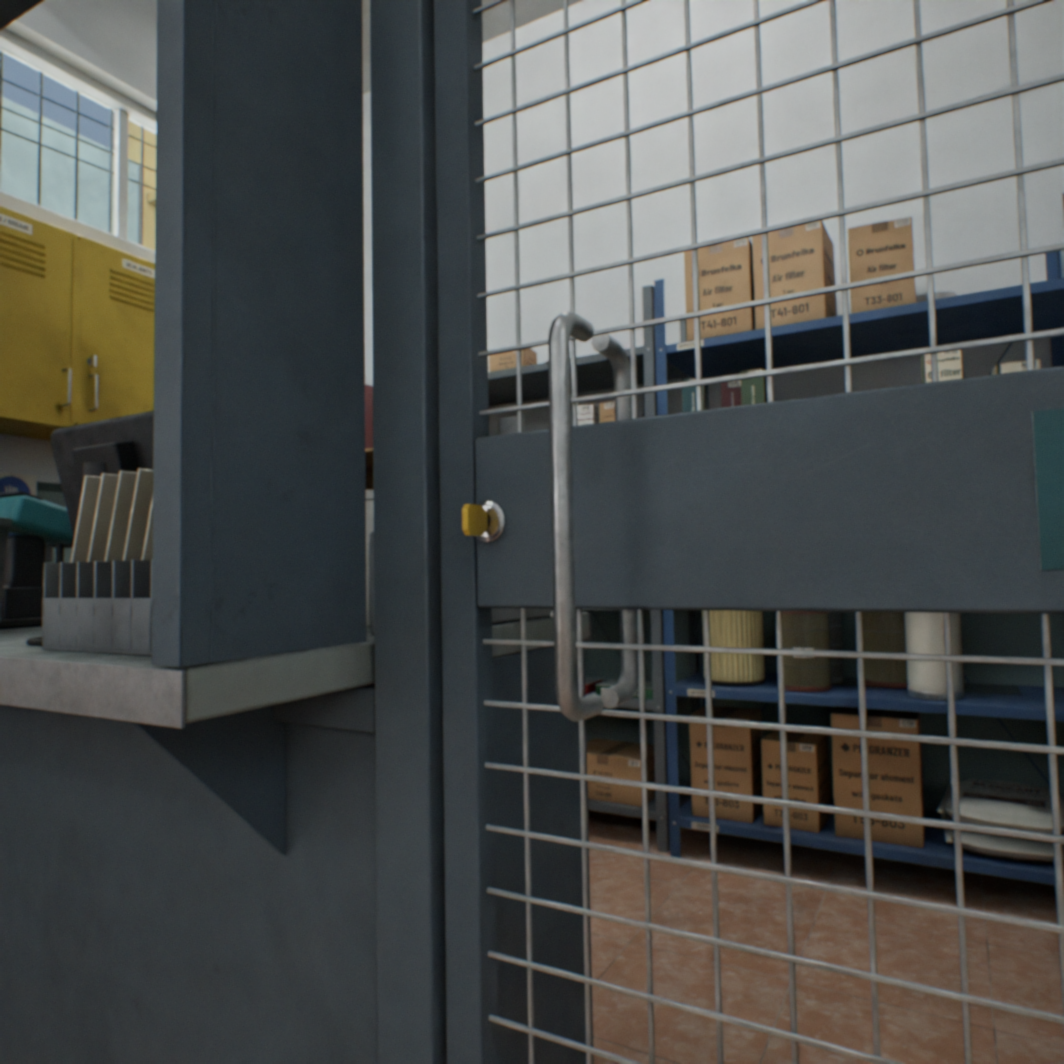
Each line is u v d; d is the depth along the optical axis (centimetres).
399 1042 62.6
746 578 50.7
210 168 53.6
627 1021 159.9
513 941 84.5
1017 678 243.4
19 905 94.3
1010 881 225.9
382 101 67.5
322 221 63.2
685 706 296.6
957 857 45.4
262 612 55.9
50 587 65.1
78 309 235.4
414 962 62.2
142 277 255.2
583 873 57.3
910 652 224.9
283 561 57.9
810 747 234.9
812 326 234.9
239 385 55.0
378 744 64.9
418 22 65.9
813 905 212.5
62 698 56.6
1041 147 245.8
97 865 86.8
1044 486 42.6
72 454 91.1
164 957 80.4
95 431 88.0
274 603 57.0
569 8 334.5
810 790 234.5
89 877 87.4
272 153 58.7
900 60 267.5
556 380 52.5
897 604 46.2
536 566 58.7
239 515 54.5
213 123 54.0
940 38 261.5
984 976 174.6
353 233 66.5
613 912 210.6
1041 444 42.8
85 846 88.0
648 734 303.6
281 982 71.9
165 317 51.9
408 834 63.0
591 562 56.4
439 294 64.3
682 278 304.0
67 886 89.5
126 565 60.9
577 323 54.5
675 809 250.0
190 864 78.9
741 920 204.4
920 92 48.0
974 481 44.5
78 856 88.6
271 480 57.2
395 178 66.4
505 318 344.7
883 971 177.5
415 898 62.4
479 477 61.6
